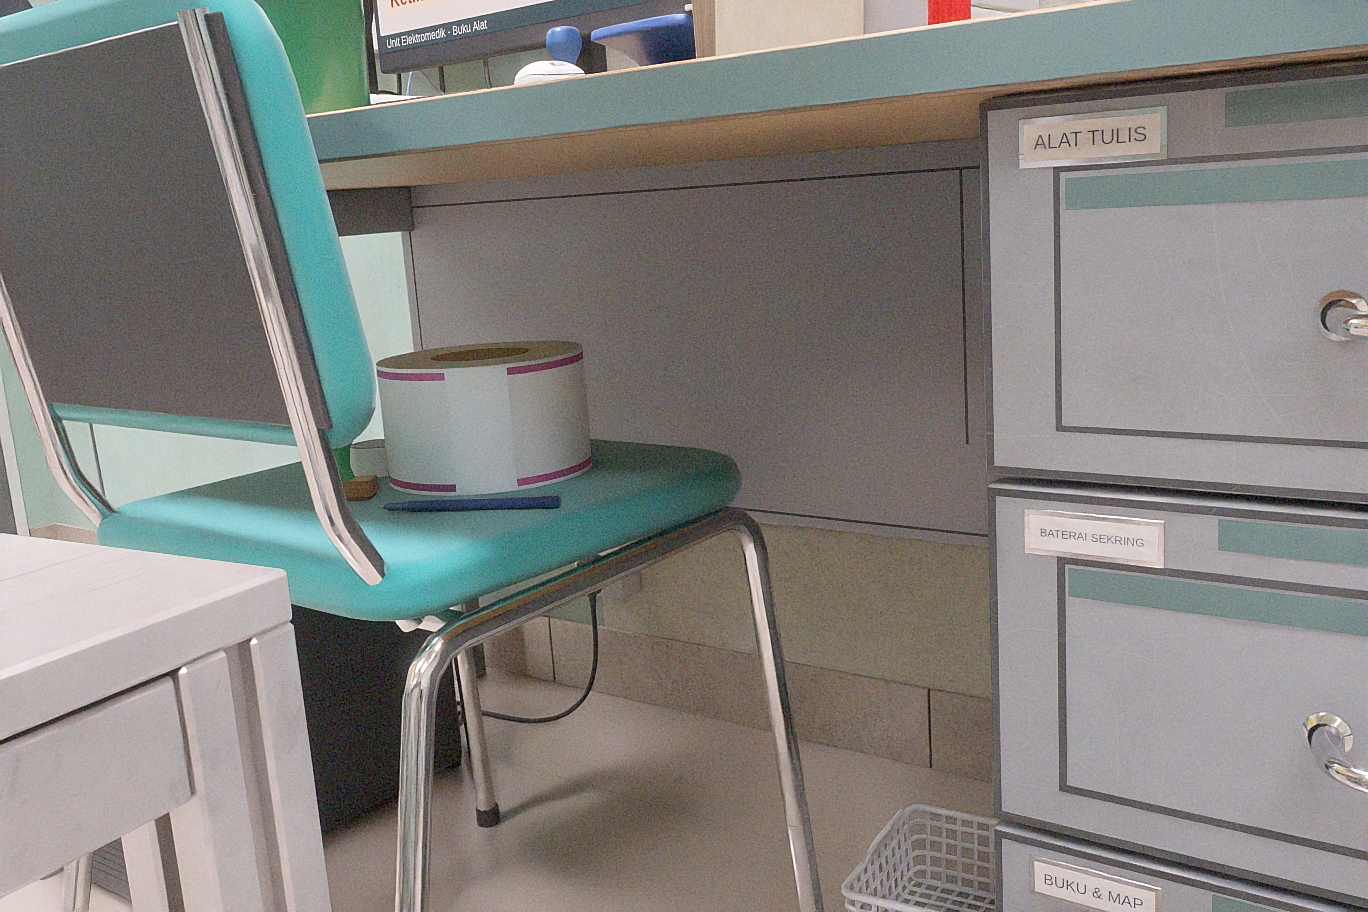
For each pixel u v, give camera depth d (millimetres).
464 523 920
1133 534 580
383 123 772
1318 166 507
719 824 1429
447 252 1748
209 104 710
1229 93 521
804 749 1604
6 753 302
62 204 865
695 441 1559
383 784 1519
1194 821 591
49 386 972
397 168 1024
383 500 1012
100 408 943
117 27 761
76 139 825
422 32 1436
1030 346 593
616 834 1422
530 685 1880
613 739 1672
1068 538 599
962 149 1285
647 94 653
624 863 1359
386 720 1516
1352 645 536
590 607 1819
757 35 875
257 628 361
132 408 905
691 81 636
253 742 369
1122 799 610
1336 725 542
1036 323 589
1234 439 547
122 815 329
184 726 344
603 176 1562
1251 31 483
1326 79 500
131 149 791
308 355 754
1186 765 588
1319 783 555
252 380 799
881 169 1342
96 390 928
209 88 708
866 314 1386
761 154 1355
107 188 823
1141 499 577
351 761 1477
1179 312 550
